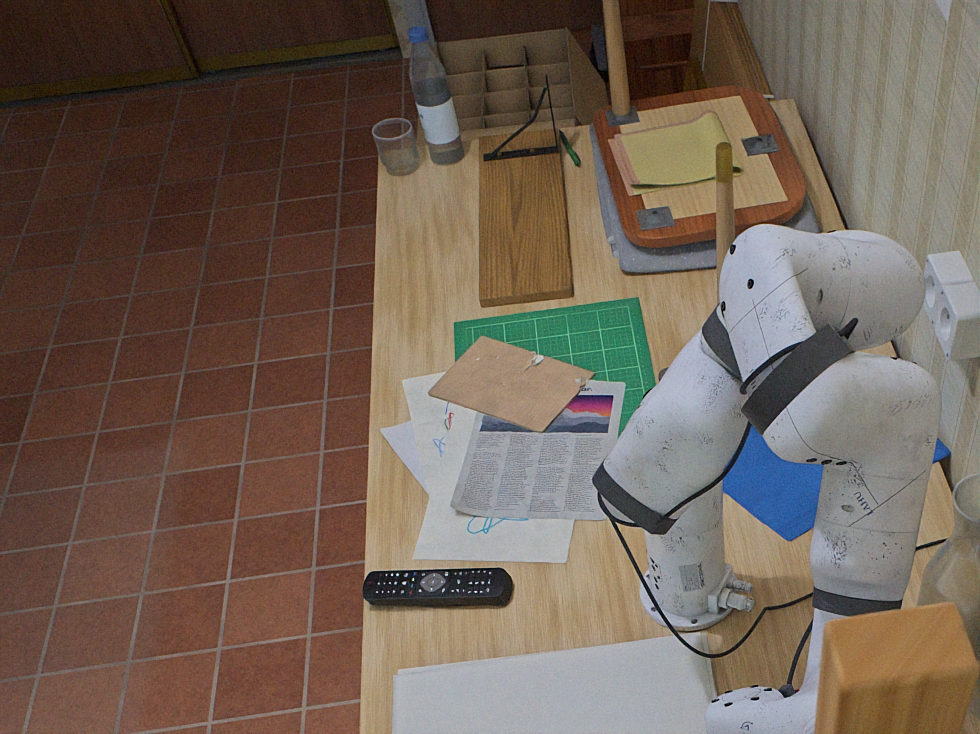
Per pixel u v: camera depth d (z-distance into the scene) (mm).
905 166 1456
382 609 1343
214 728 2193
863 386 750
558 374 1569
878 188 1599
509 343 1623
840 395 741
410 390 1575
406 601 1328
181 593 2406
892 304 825
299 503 2547
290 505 2545
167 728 2199
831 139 1835
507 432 1506
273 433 2692
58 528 2542
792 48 2024
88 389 2828
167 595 2405
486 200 1818
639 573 1085
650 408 950
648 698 1210
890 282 818
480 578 1334
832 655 309
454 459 1484
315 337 2902
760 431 791
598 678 1229
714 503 1158
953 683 304
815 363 740
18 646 2343
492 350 1608
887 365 771
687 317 1640
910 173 1439
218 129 3556
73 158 3499
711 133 1786
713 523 1180
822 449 761
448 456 1488
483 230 1768
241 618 2355
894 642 308
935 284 1286
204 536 2502
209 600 2390
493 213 1794
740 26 2450
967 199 1246
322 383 2792
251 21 3653
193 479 2613
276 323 2946
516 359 1593
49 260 3176
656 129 1815
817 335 744
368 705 1261
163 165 3446
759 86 2294
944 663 303
